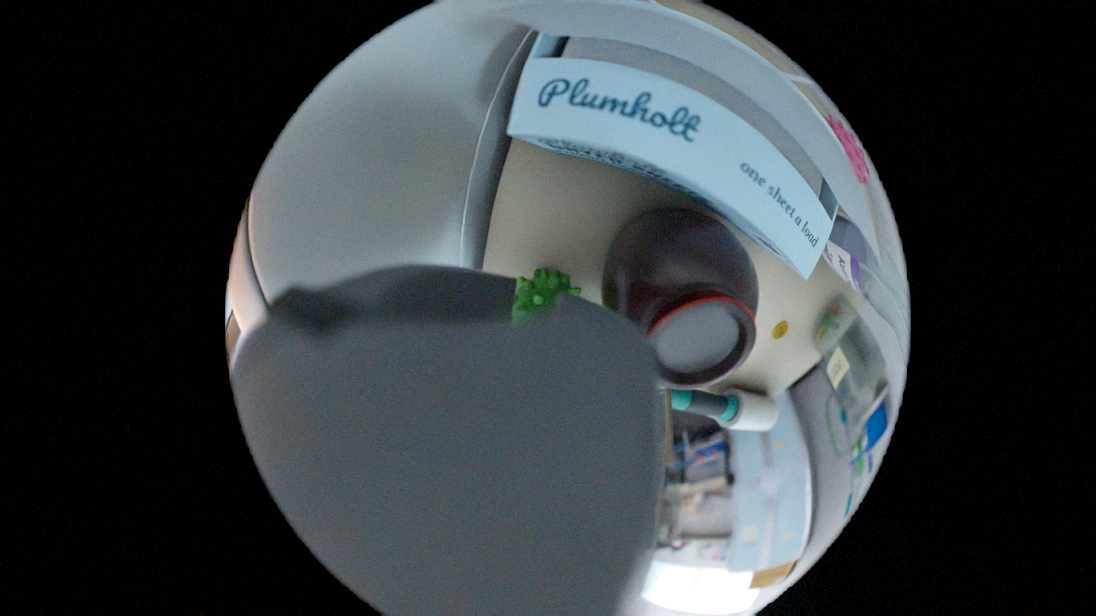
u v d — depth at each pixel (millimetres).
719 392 202
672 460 111
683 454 1969
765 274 102
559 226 134
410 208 77
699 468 1604
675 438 2116
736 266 64
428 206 91
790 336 119
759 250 94
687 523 1152
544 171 109
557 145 69
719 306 61
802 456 404
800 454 432
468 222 143
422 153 59
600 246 137
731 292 66
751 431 1019
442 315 51
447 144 70
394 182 55
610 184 106
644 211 111
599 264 146
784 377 152
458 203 118
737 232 95
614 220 121
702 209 96
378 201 53
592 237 134
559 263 154
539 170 109
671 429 134
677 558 817
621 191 107
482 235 179
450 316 55
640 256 85
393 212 67
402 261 93
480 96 57
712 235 68
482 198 141
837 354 53
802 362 128
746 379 175
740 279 64
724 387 194
